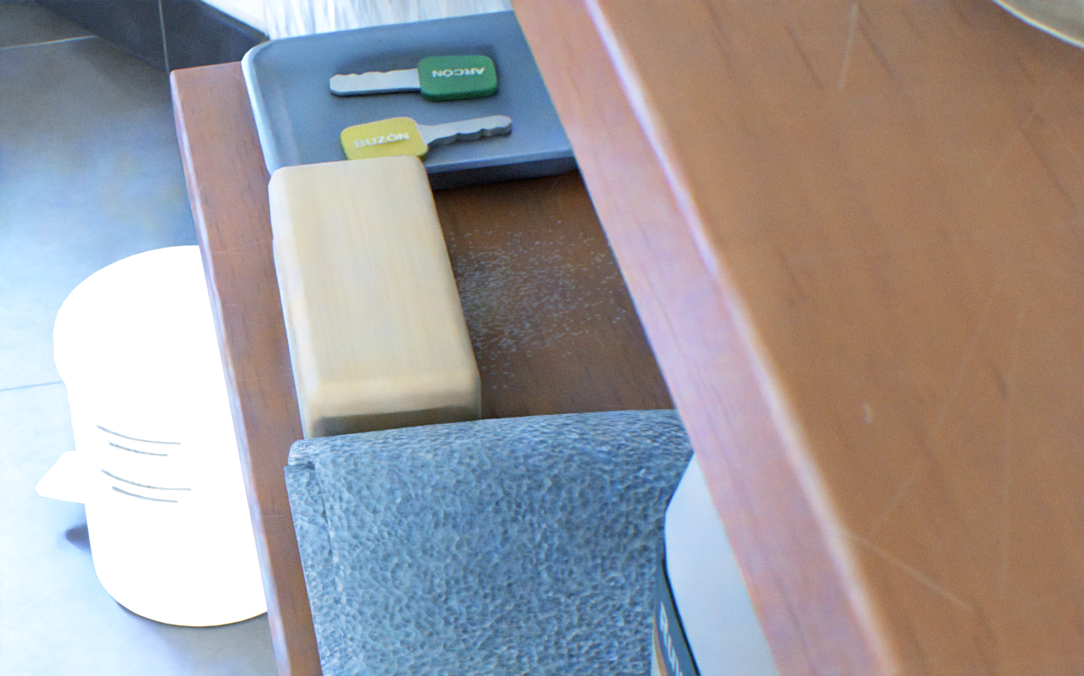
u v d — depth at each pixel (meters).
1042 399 0.197
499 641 0.624
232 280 0.762
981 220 0.215
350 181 0.733
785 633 0.205
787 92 0.233
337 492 0.639
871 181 0.221
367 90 0.819
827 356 0.204
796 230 0.217
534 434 0.649
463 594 0.633
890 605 0.182
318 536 0.660
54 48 2.815
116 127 2.679
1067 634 0.177
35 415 2.334
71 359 1.993
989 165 0.221
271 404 0.716
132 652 2.089
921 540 0.186
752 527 0.212
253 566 2.066
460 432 0.651
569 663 0.617
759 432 0.205
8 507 2.243
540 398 0.704
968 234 0.214
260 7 2.556
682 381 0.232
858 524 0.189
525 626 0.626
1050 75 0.231
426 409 0.664
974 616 0.180
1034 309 0.205
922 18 0.241
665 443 0.643
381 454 0.643
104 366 1.976
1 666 2.095
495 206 0.775
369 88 0.819
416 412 0.665
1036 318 0.204
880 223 0.216
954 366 0.201
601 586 0.630
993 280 0.209
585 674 0.613
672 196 0.226
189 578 2.066
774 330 0.207
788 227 0.218
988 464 0.192
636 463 0.639
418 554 0.636
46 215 2.572
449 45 0.836
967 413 0.196
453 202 0.779
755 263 0.214
